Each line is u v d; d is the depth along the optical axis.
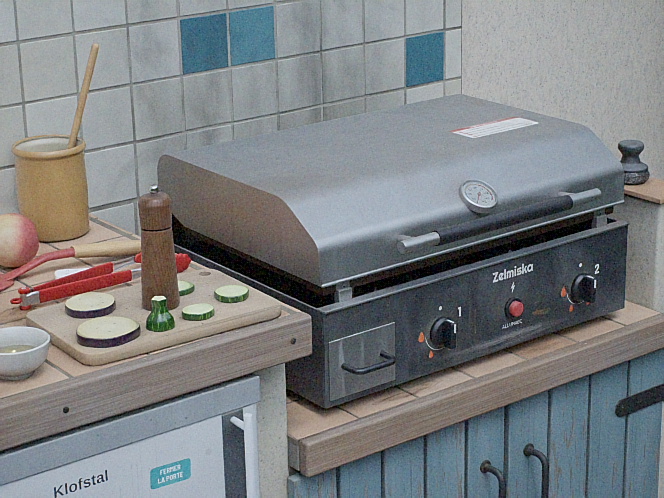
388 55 2.935
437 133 2.591
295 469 2.274
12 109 2.490
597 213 2.570
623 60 3.376
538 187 2.467
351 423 2.278
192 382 2.042
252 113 2.777
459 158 2.456
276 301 2.143
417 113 2.723
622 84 3.392
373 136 2.581
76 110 2.479
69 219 2.456
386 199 2.331
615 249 2.592
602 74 3.346
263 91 2.780
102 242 2.366
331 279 2.242
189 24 2.653
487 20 3.106
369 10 2.881
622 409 2.659
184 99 2.683
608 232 2.571
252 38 2.738
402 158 2.450
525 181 2.464
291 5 2.772
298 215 2.248
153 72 2.632
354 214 2.286
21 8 2.457
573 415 2.590
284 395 2.224
